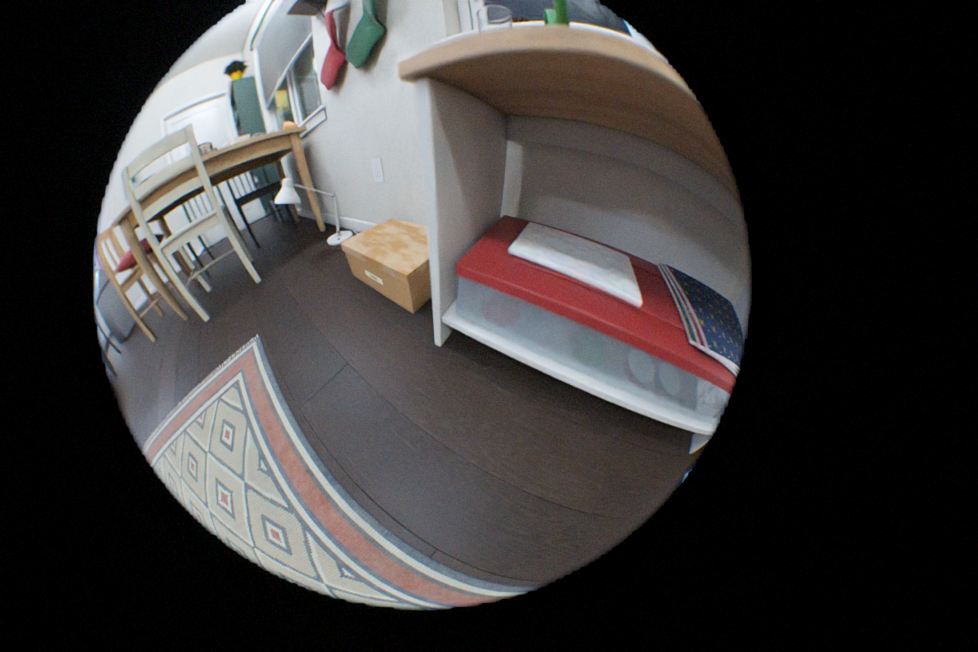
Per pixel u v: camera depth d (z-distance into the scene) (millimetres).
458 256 353
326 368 436
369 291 672
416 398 370
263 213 2157
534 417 298
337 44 351
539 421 289
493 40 72
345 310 604
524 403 327
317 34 377
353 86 526
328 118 719
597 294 214
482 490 206
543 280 252
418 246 576
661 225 230
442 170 218
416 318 556
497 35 68
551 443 246
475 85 160
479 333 347
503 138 350
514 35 61
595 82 76
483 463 247
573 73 77
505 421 305
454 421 322
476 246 344
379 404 362
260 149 696
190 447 161
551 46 54
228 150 533
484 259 308
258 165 1084
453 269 355
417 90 149
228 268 1021
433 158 196
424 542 134
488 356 433
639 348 149
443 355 451
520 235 337
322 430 308
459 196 276
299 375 416
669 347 115
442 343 472
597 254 268
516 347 312
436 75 133
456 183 256
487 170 332
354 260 660
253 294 724
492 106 258
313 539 111
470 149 253
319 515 158
